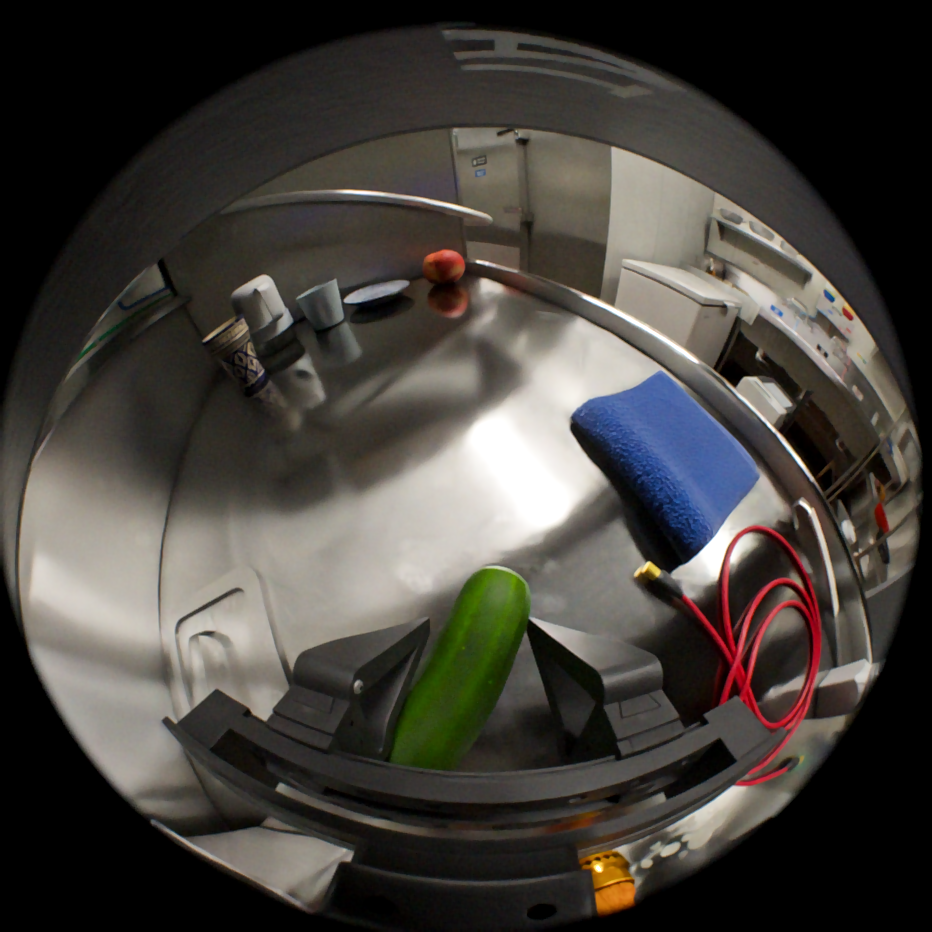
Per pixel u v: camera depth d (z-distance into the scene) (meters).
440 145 0.277
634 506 0.175
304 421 0.269
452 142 0.275
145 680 0.074
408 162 0.301
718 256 1.075
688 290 0.801
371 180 0.314
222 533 0.195
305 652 0.060
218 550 0.185
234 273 0.334
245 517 0.203
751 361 1.407
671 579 0.132
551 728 0.102
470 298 0.431
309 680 0.053
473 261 0.535
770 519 0.141
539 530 0.175
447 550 0.174
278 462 0.238
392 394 0.273
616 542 0.162
